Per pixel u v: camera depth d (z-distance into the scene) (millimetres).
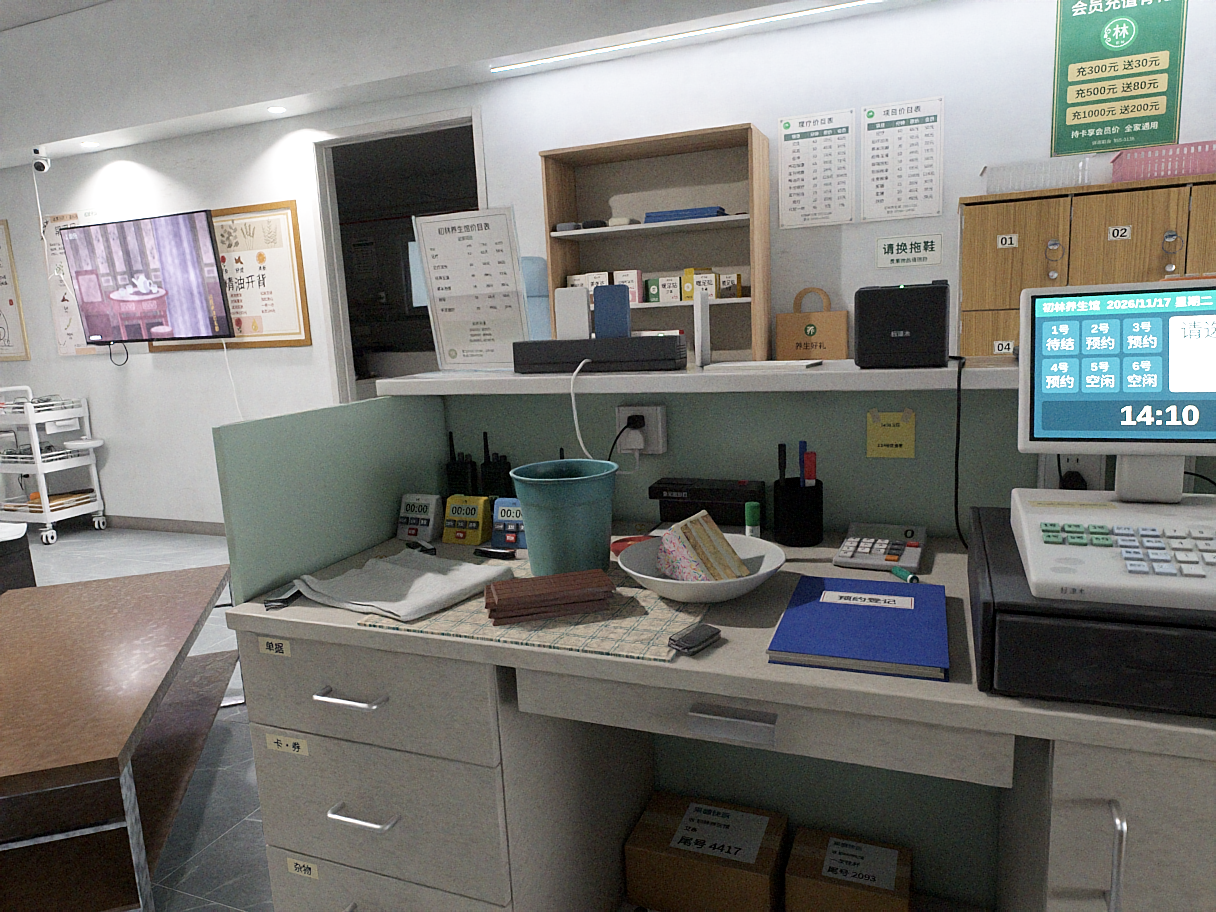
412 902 1135
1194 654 710
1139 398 886
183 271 4259
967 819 1401
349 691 1109
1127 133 2739
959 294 2711
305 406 4294
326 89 3585
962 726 792
